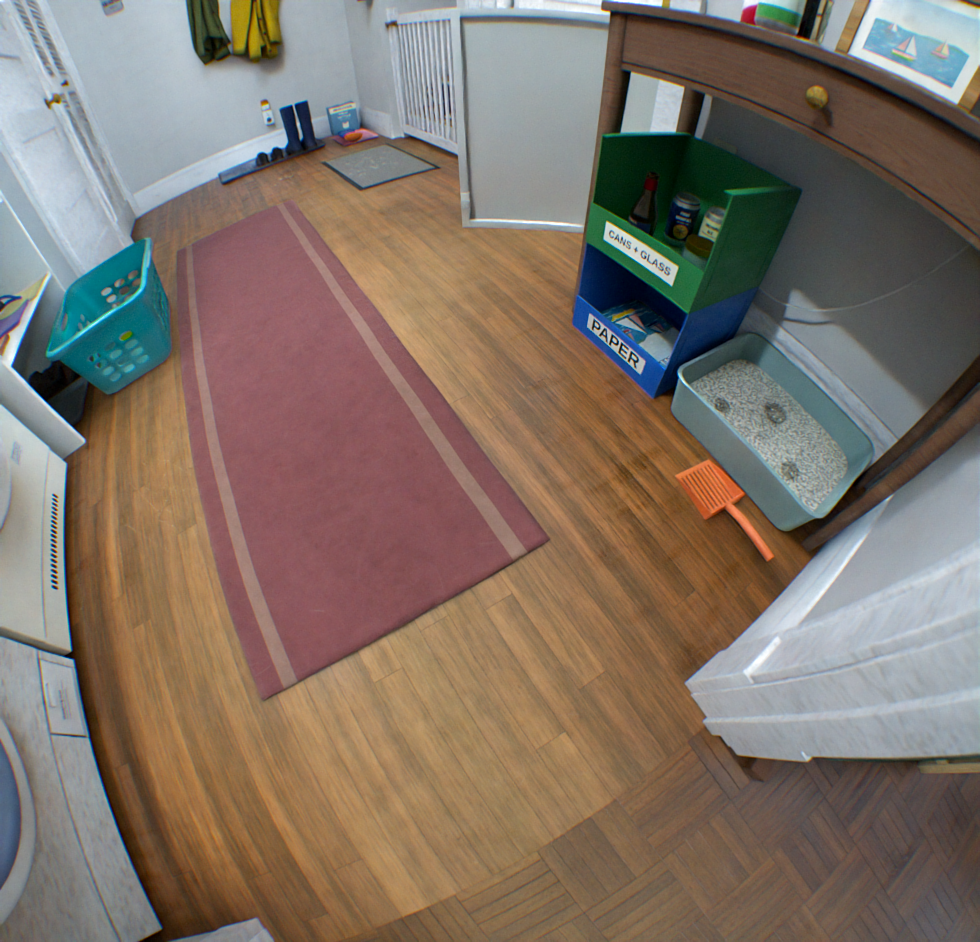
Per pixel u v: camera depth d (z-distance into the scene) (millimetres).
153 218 1792
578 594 724
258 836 501
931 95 187
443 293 1151
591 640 682
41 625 550
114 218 1398
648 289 1109
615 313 1074
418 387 956
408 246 1301
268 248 1362
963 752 177
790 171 621
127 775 519
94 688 597
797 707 380
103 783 499
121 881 363
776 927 384
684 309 724
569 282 1177
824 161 542
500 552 757
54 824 322
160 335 998
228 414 936
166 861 445
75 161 1000
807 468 796
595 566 749
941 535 317
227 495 820
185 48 1241
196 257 1394
